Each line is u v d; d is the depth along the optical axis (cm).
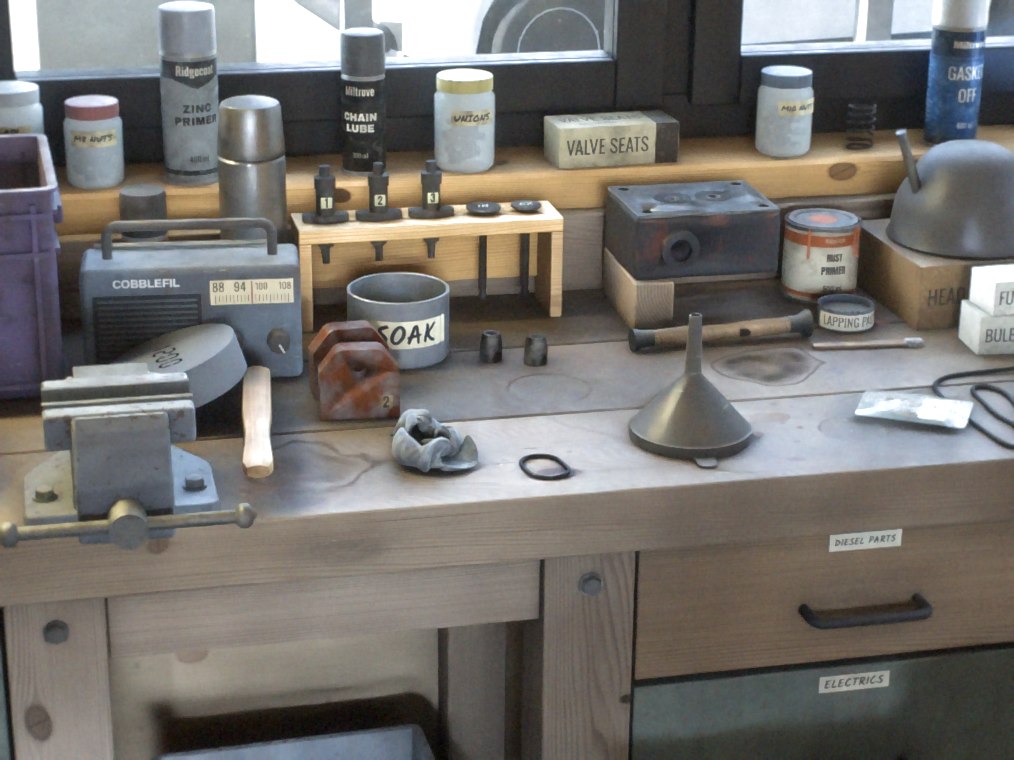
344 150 241.8
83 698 190.4
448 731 255.2
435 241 234.2
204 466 191.4
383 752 241.2
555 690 201.4
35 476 188.7
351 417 207.1
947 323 235.7
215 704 252.8
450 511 188.3
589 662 201.2
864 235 246.5
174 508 172.5
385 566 188.8
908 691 211.3
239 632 192.9
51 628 186.5
